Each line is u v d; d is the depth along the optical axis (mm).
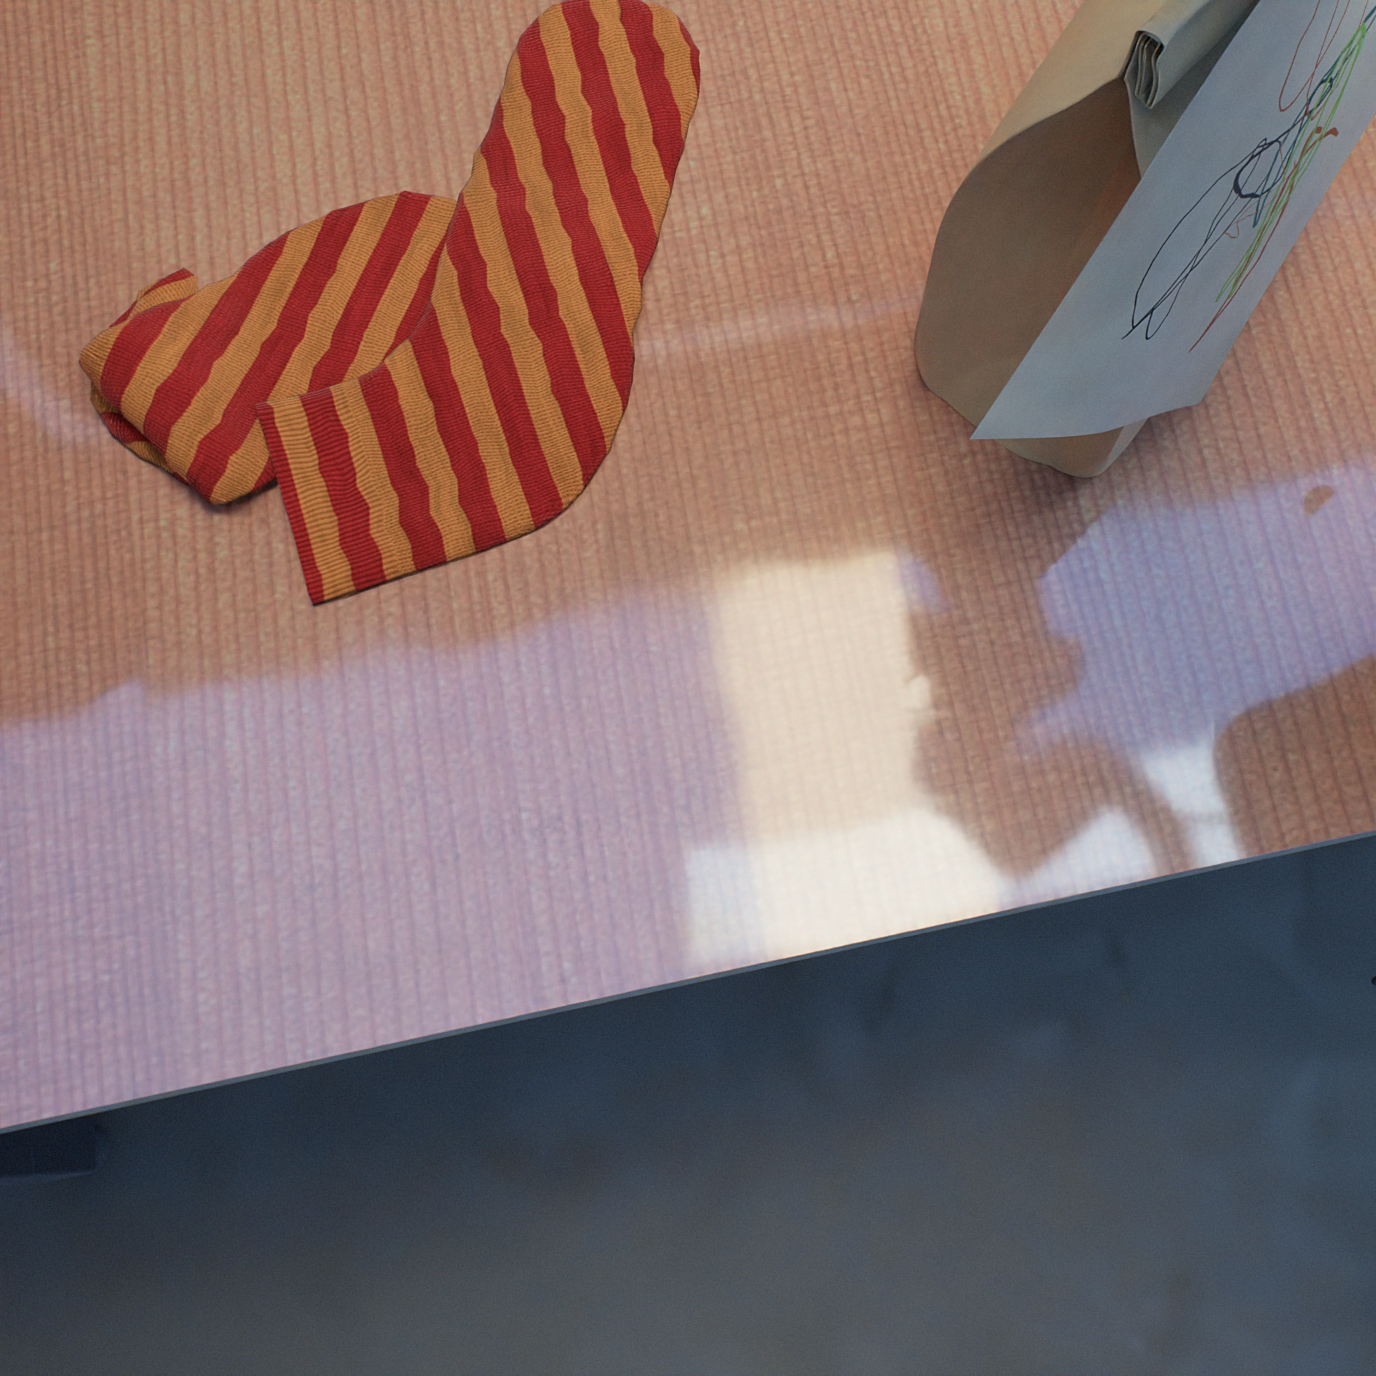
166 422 782
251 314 824
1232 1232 1387
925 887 750
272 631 782
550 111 872
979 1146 1405
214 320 811
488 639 784
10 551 793
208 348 801
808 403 828
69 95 878
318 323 828
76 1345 1338
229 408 794
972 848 756
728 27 902
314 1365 1337
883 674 783
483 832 753
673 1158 1396
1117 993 1450
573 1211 1380
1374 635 795
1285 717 780
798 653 785
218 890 742
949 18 908
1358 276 860
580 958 736
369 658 779
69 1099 711
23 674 773
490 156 860
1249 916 1475
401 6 902
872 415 827
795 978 1447
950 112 887
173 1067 716
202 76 884
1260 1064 1432
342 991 729
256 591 789
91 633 780
